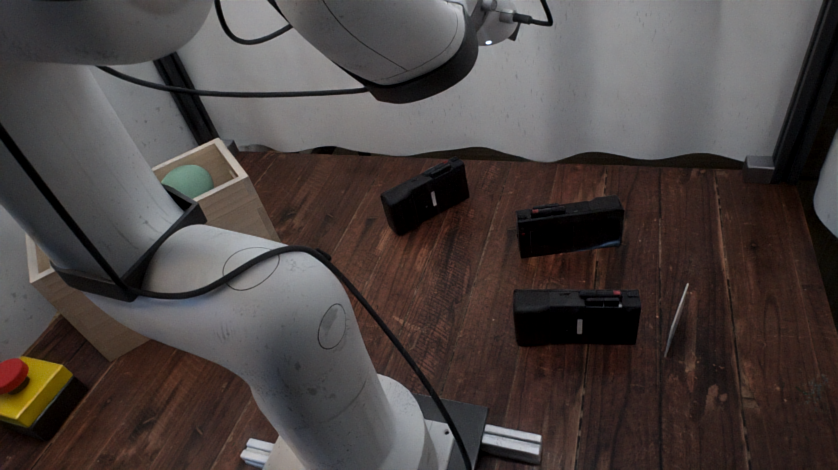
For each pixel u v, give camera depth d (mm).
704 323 569
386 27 289
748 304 577
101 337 652
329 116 908
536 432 516
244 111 958
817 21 577
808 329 544
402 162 882
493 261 687
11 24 171
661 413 508
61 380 614
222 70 907
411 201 728
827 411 483
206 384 625
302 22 282
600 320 544
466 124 851
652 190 731
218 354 299
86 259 310
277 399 313
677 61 676
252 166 954
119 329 660
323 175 895
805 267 598
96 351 694
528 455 485
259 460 522
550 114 760
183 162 717
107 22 169
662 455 480
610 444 495
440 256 710
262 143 999
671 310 588
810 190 837
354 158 916
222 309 287
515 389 552
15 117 261
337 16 273
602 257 660
